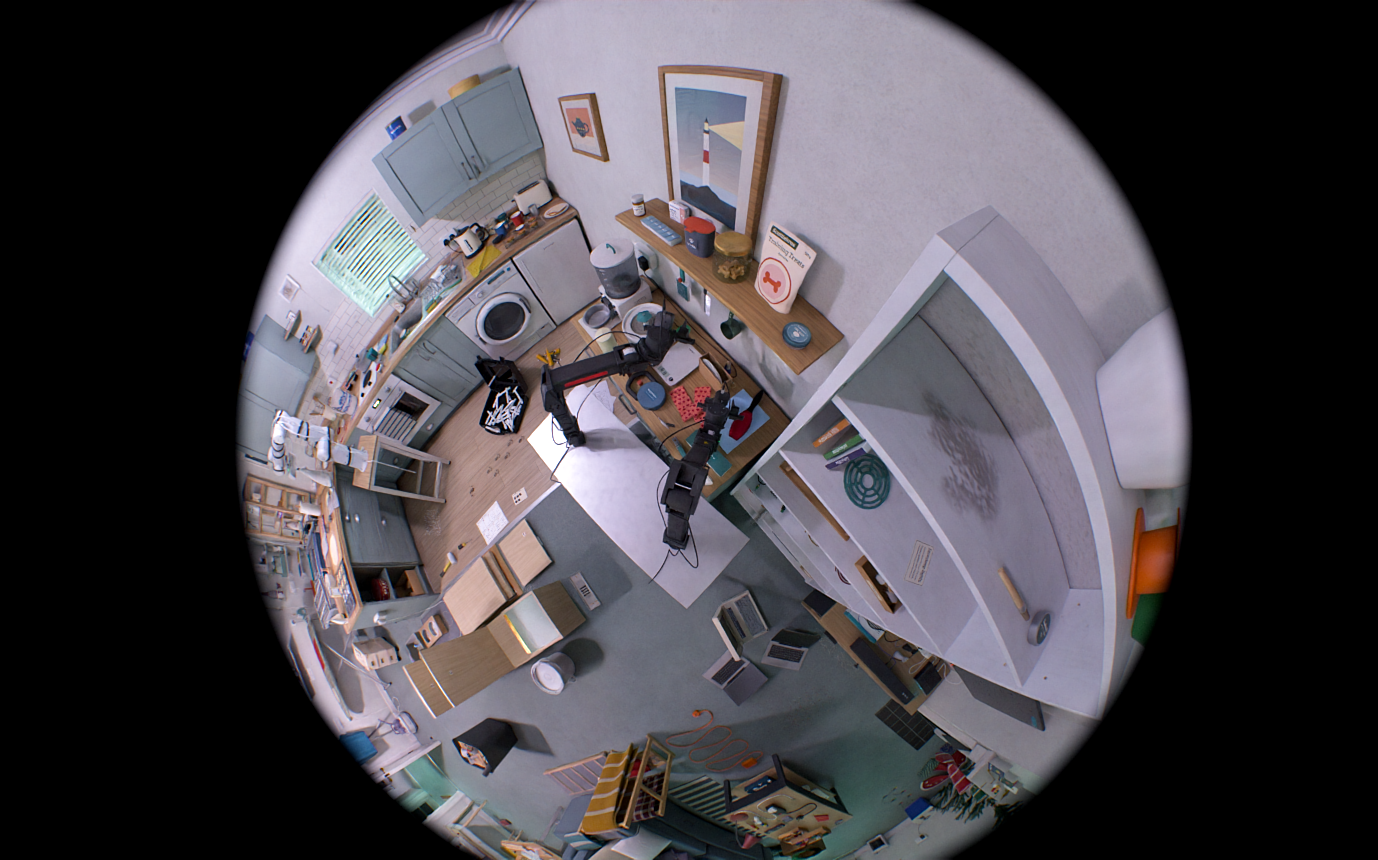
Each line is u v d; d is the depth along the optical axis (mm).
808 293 609
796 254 478
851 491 586
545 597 1378
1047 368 93
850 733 1325
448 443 1873
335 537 717
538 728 1258
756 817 781
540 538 1721
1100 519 72
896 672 1120
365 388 1030
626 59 276
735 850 682
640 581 1680
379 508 1298
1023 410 287
